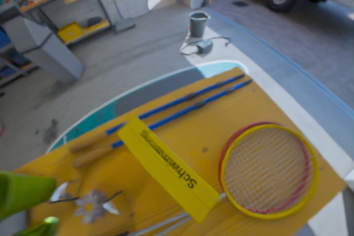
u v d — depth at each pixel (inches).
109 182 10.32
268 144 10.38
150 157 6.44
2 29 53.68
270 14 77.52
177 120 12.39
